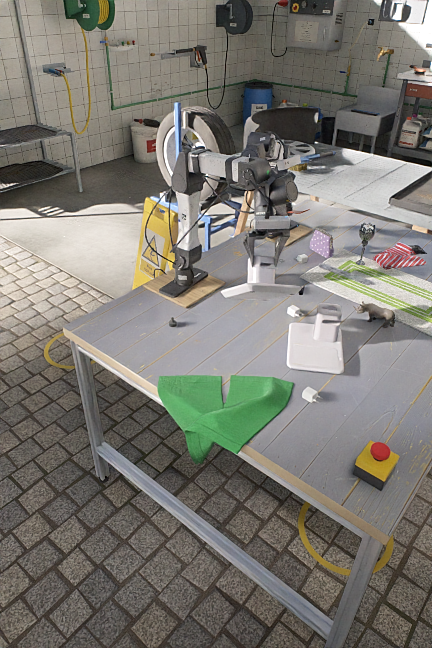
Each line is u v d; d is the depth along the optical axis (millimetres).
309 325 1485
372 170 2787
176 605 1548
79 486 1903
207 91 5778
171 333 1476
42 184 4615
